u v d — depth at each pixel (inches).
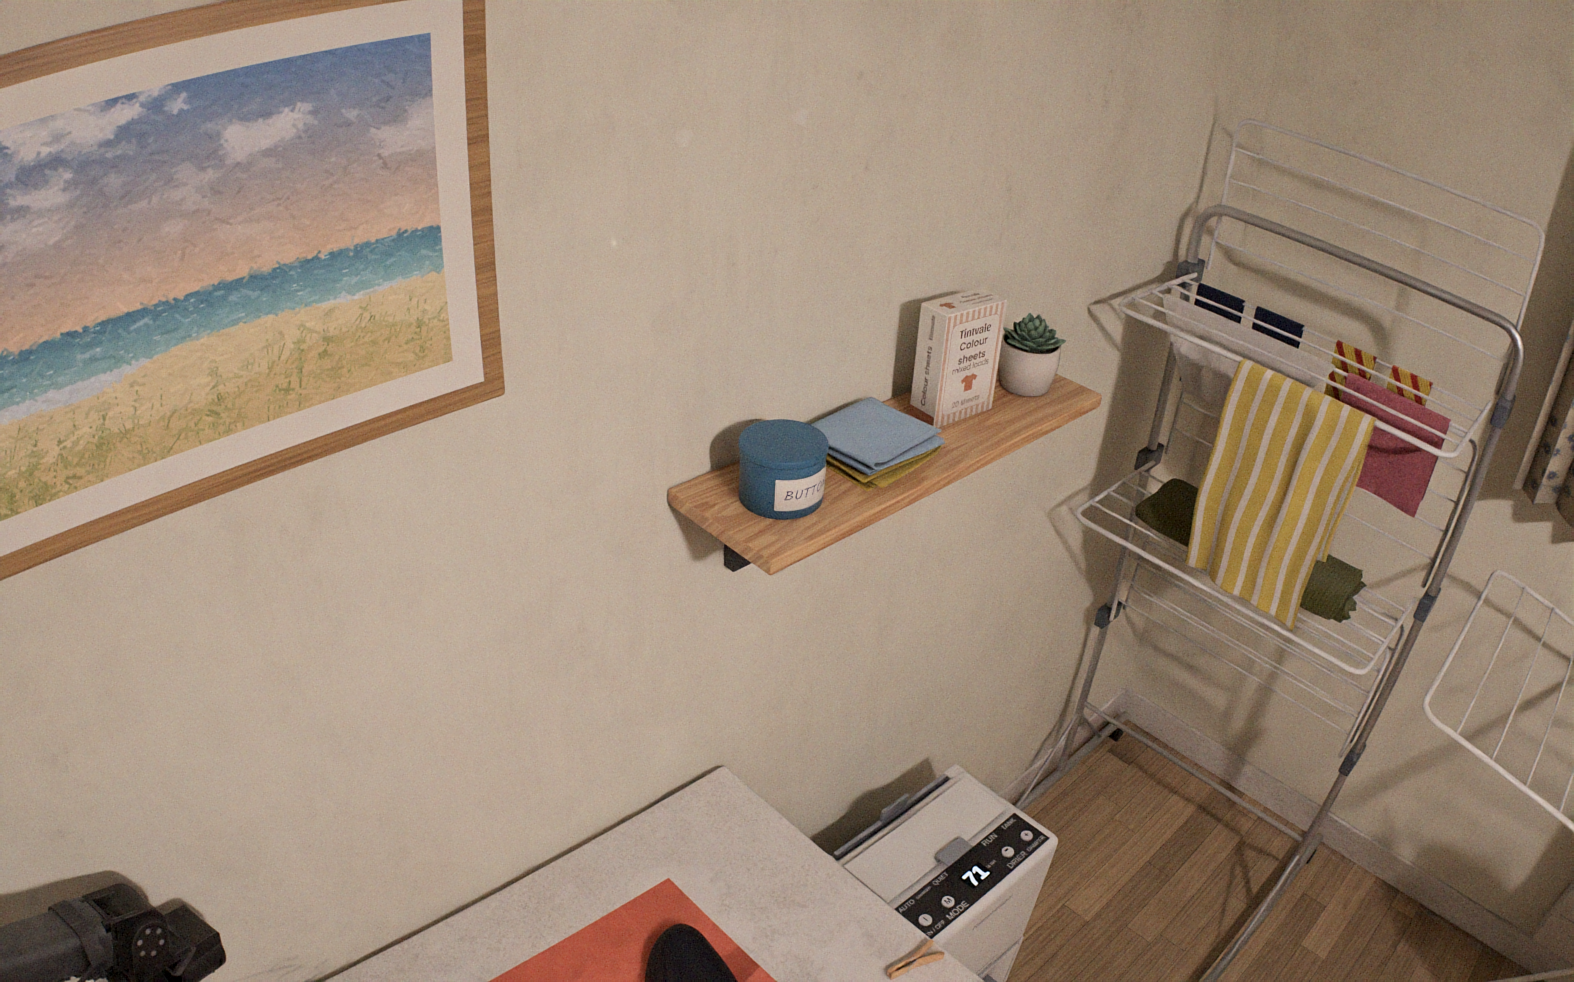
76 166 22.60
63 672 28.47
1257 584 56.83
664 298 40.35
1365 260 56.46
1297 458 52.35
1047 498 70.20
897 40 42.65
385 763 40.13
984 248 53.24
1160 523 64.23
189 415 28.08
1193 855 86.17
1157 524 64.38
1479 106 57.90
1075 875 84.73
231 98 25.01
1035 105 51.15
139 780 31.97
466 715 42.24
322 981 42.32
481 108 30.73
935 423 50.06
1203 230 65.19
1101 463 74.08
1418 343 67.86
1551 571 63.54
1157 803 91.83
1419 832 78.08
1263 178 73.56
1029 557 72.12
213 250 26.59
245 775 35.35
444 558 38.23
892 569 60.14
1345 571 60.28
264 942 38.96
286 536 33.04
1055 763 95.13
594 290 37.90
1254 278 77.22
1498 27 54.49
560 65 32.76
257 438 30.07
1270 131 71.63
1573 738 64.36
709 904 47.64
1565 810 65.81
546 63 32.37
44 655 27.76
